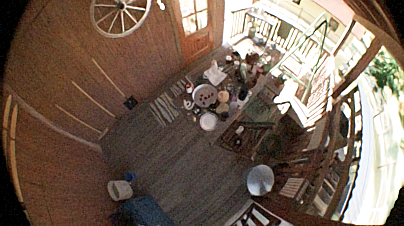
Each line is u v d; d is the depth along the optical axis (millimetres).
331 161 714
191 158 1843
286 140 1877
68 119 1040
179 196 1574
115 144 1941
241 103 1395
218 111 1306
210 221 1379
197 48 2515
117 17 962
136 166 1773
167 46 1937
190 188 1633
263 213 995
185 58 2461
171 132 2042
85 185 884
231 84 1494
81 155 1171
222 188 1619
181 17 1674
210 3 1812
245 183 1372
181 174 1732
